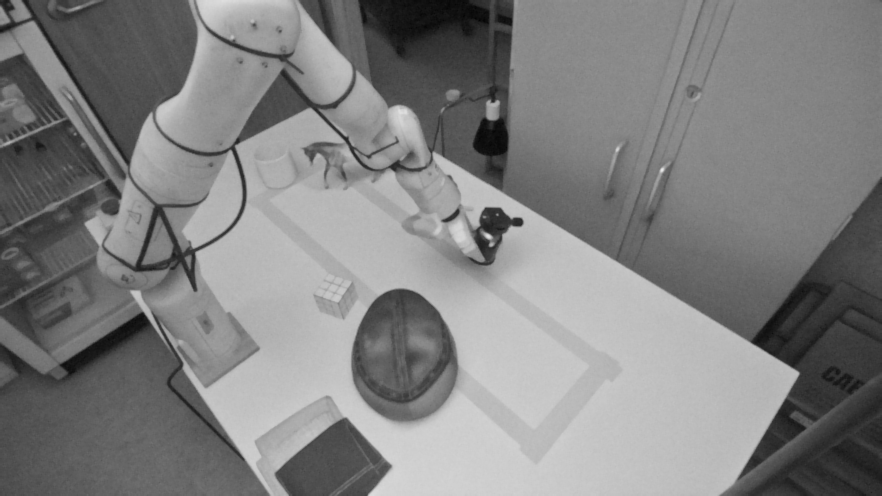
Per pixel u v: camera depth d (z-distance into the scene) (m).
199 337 0.828
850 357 1.294
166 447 1.579
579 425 0.813
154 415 1.653
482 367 0.891
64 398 1.707
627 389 0.851
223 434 1.600
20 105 1.308
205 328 0.824
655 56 0.881
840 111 0.725
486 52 3.219
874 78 0.674
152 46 1.728
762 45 0.750
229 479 1.505
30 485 1.513
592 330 0.932
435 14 3.184
